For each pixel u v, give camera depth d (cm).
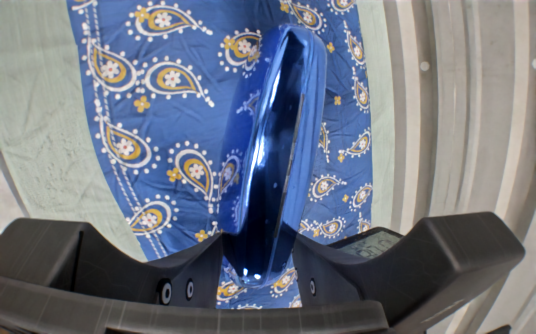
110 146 12.2
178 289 6.3
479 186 25.3
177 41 12.7
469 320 31.5
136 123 12.7
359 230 28.2
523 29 15.3
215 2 13.1
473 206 26.7
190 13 12.5
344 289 5.9
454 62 23.1
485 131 22.7
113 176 12.7
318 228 23.6
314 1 17.0
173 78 13.2
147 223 14.4
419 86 30.1
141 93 12.4
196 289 8.1
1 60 7.6
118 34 10.7
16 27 7.6
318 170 21.6
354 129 23.2
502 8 15.6
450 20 21.0
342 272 6.3
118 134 12.3
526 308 20.9
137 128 12.8
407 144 33.8
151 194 14.2
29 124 9.4
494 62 18.9
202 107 14.7
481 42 19.2
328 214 23.9
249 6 14.4
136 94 12.3
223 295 19.2
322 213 23.4
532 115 18.1
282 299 23.5
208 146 15.6
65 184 11.2
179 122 14.1
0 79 7.9
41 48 8.7
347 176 24.2
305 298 10.5
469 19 19.1
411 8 25.8
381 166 27.9
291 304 24.6
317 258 8.5
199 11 12.8
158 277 5.2
